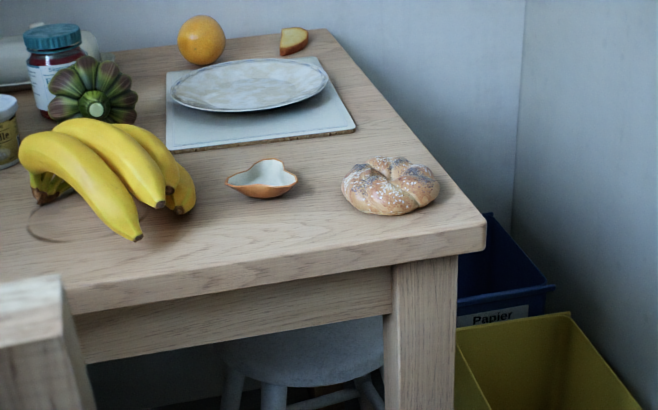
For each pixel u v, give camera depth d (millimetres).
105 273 669
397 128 911
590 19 1184
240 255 682
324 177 808
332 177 807
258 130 913
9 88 1100
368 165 770
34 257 700
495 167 1537
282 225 725
